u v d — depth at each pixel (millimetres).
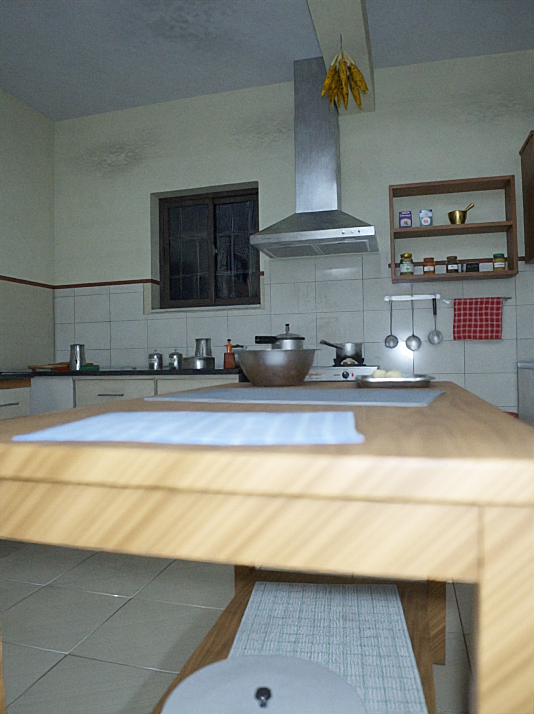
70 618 1776
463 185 2925
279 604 1381
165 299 3720
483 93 3021
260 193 3388
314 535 455
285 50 2975
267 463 432
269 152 3371
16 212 3418
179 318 3533
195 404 920
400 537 436
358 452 436
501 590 407
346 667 1083
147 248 3604
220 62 3089
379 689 1003
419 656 1118
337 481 417
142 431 567
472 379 3044
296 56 3040
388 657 1114
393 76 3159
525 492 380
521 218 2974
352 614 1316
